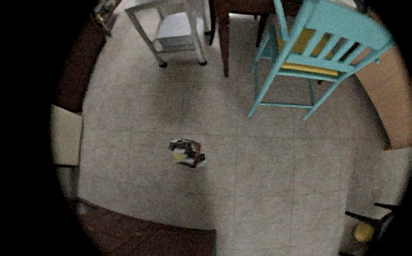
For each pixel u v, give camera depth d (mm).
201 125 1144
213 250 684
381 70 837
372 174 1067
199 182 1060
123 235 602
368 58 413
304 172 1079
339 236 959
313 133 1140
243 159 1097
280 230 989
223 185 1058
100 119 1145
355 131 1147
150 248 561
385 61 762
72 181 1005
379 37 293
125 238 579
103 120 1144
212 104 1178
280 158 1100
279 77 1233
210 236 797
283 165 1090
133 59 1271
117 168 1063
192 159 962
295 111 1174
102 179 1037
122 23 1399
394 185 1034
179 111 1164
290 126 1149
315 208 1021
